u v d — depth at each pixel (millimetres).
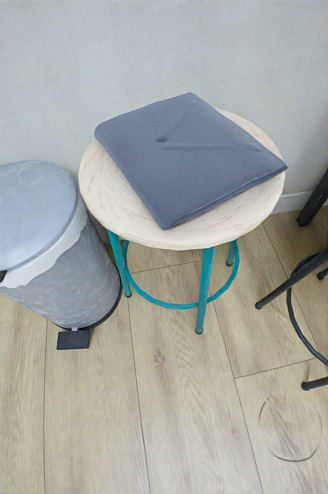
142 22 341
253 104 492
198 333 644
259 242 793
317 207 730
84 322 623
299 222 813
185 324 669
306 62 426
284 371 593
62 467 507
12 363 632
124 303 709
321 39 390
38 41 334
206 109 361
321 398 554
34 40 332
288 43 394
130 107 457
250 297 699
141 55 382
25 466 507
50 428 550
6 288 394
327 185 646
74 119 456
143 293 537
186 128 334
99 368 620
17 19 302
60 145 497
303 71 442
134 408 569
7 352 648
